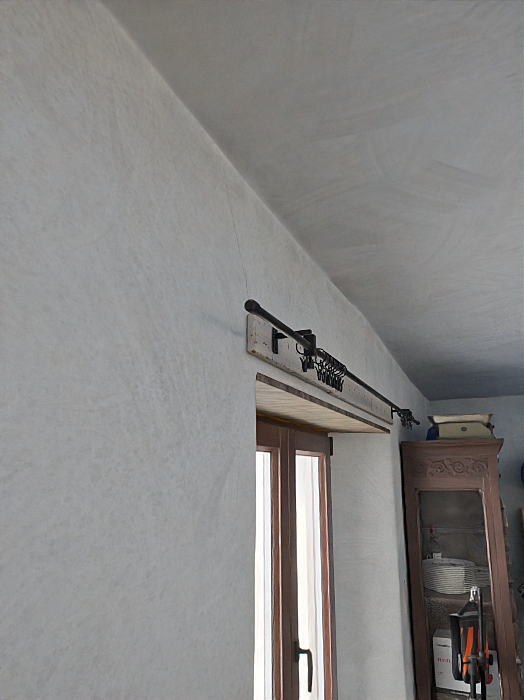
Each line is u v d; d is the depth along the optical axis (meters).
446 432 2.642
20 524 0.498
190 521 0.774
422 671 2.429
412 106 0.874
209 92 0.845
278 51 0.762
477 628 2.299
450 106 0.873
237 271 1.012
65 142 0.599
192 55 0.768
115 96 0.696
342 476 2.375
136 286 0.706
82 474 0.580
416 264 1.536
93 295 0.623
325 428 2.195
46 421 0.539
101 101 0.668
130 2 0.682
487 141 0.961
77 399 0.583
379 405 2.188
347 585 2.271
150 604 0.669
